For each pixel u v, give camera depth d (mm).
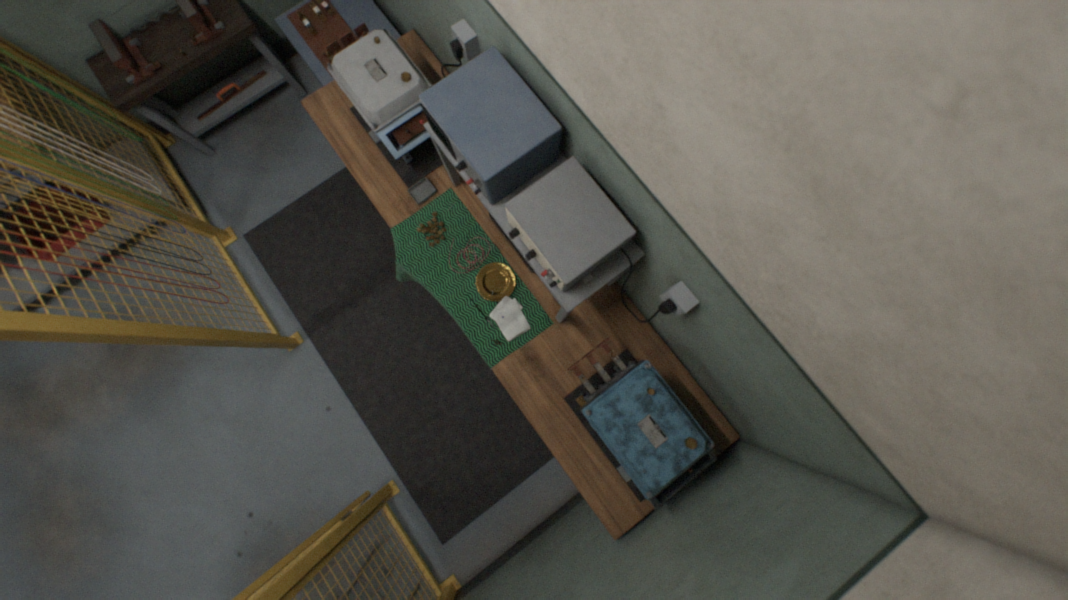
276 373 2196
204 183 2392
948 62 335
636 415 1152
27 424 2166
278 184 2385
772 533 988
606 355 1483
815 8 393
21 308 2140
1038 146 321
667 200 853
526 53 980
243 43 2293
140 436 2148
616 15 634
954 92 344
